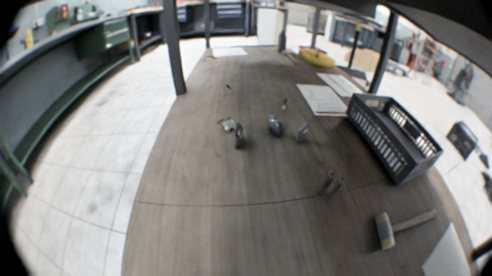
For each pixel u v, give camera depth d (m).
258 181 0.427
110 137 0.818
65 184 0.492
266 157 0.491
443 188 0.350
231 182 0.421
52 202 0.376
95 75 1.331
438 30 0.228
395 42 3.398
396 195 0.372
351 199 0.380
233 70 1.019
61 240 0.268
